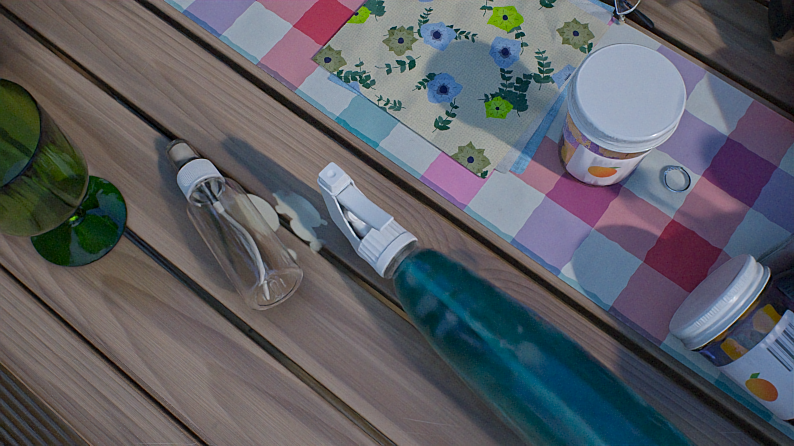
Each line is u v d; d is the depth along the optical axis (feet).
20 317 1.713
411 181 1.812
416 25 1.954
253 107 1.893
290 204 1.798
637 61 1.540
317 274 1.734
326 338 1.681
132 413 1.632
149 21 1.992
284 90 1.909
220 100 1.903
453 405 1.623
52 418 3.988
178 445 1.606
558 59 1.909
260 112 1.888
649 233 1.750
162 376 1.659
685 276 1.711
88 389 1.652
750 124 1.844
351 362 1.661
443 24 1.954
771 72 1.897
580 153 1.641
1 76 1.942
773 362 1.445
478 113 1.859
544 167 1.815
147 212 1.798
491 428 1.605
